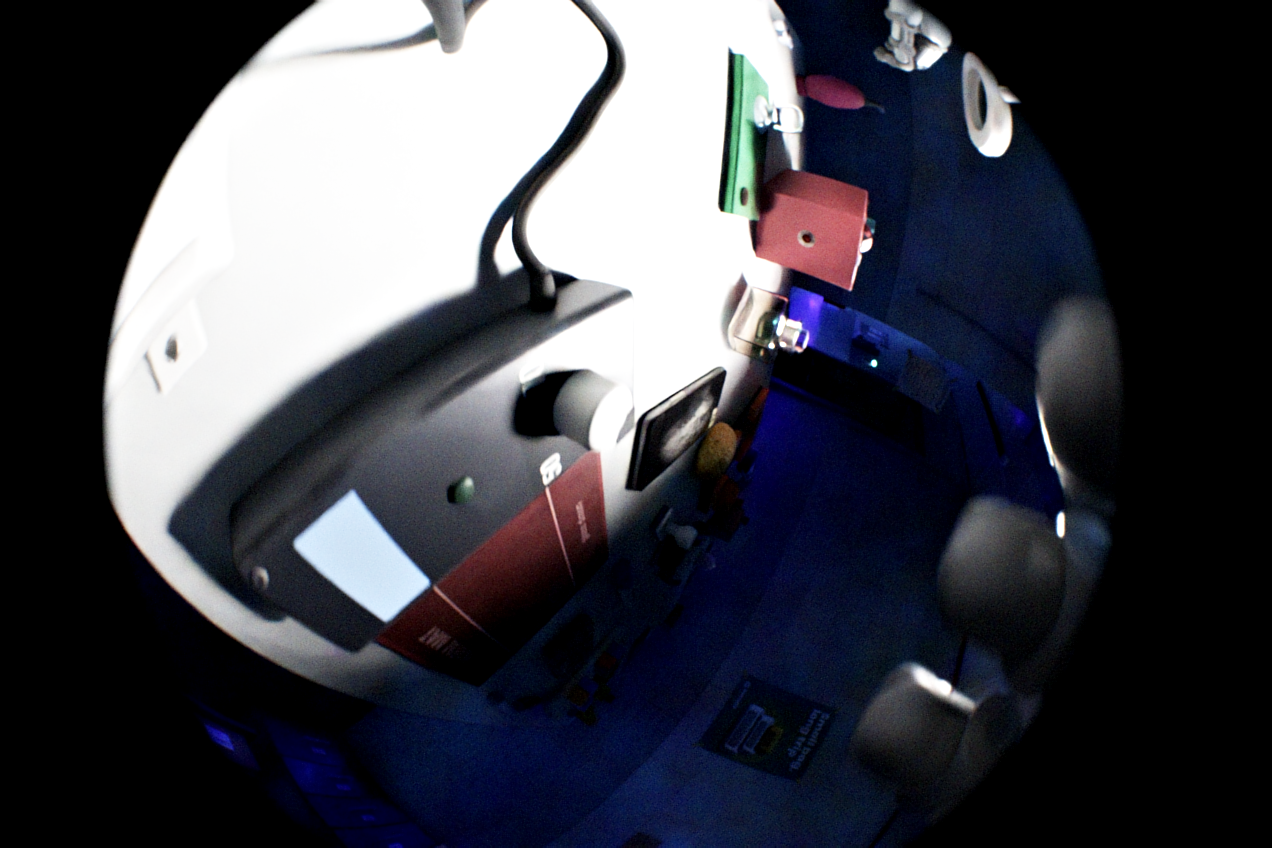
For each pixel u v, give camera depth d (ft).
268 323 0.174
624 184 0.459
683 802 2.519
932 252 2.803
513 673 0.856
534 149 0.316
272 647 0.208
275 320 0.180
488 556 0.539
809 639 4.327
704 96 0.481
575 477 0.667
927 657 3.293
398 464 0.258
